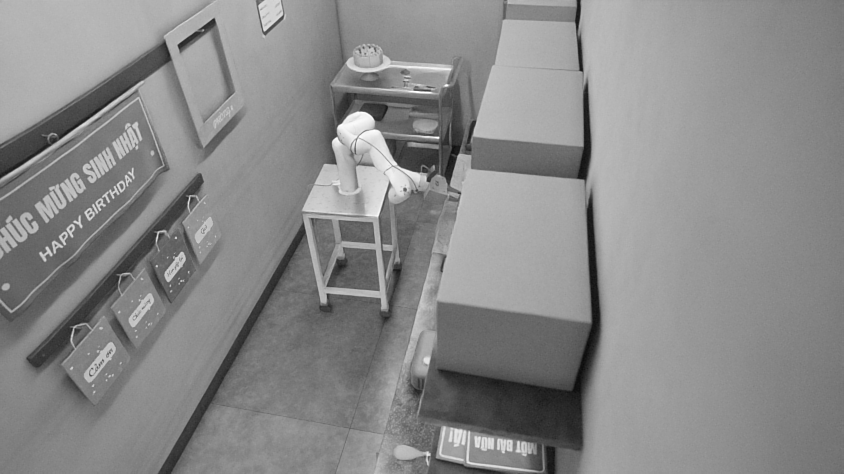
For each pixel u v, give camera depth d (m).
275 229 3.270
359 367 2.902
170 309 2.332
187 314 2.462
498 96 1.269
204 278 2.565
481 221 0.952
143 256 2.119
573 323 0.784
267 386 2.825
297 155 3.466
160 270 2.172
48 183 1.611
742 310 0.338
